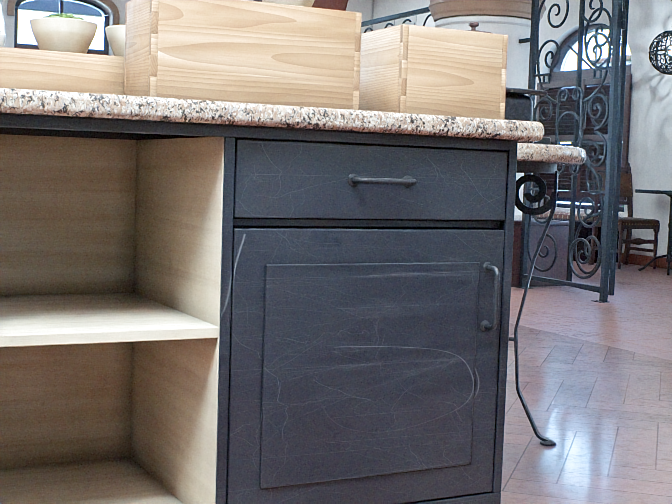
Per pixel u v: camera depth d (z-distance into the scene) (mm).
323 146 1959
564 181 11231
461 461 2157
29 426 2280
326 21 1926
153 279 2232
